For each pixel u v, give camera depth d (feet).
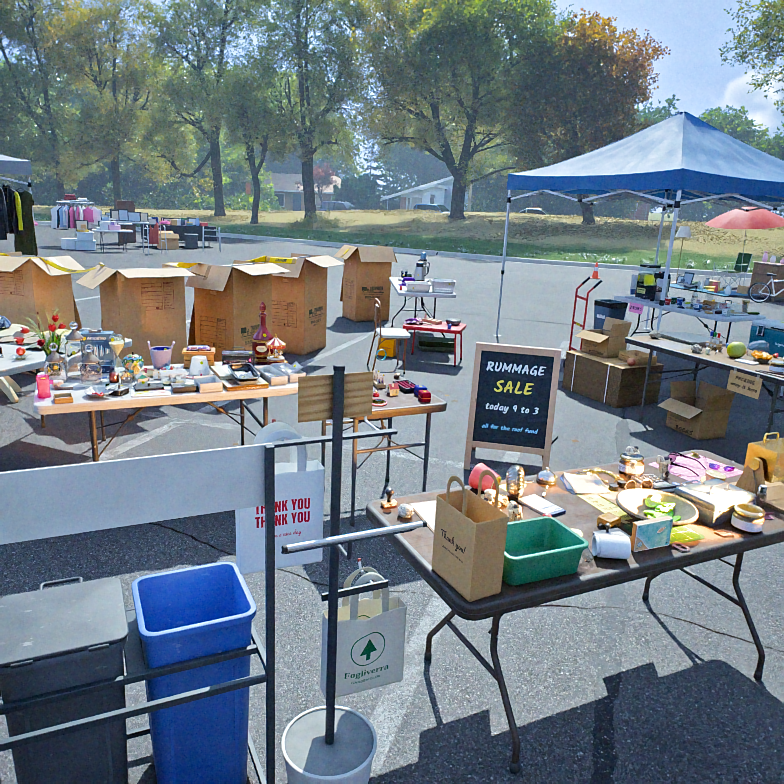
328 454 16.509
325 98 125.911
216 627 6.289
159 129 129.433
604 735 8.031
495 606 6.354
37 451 15.823
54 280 22.132
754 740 8.066
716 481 8.758
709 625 10.306
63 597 6.459
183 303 20.555
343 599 7.086
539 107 107.459
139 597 6.616
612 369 21.657
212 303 22.255
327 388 6.005
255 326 22.990
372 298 35.087
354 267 34.494
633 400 21.921
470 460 15.955
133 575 10.904
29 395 20.033
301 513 6.323
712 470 9.584
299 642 9.451
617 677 9.049
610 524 7.878
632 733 8.083
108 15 134.067
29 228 34.000
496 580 6.431
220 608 7.391
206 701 6.532
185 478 5.380
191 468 5.379
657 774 7.507
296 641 9.469
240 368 13.546
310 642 9.462
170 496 5.366
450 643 9.587
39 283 21.533
